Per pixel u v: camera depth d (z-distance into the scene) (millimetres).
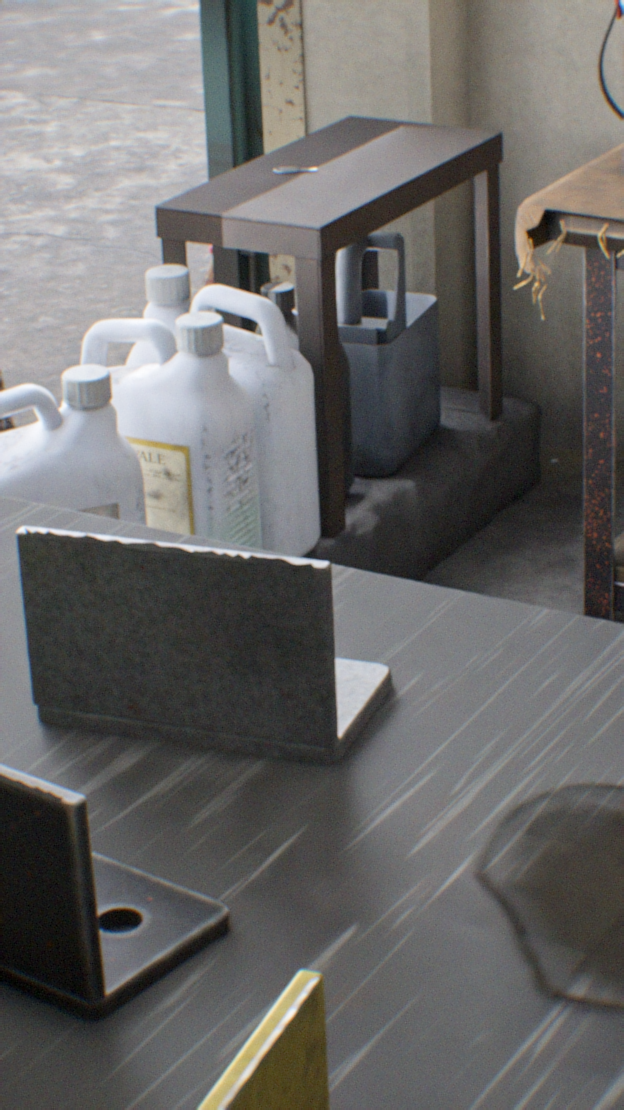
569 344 3090
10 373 3491
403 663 552
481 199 2875
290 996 355
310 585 495
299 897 463
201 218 2572
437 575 2812
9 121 4871
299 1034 353
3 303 3786
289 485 2541
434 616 574
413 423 2841
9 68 5312
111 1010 429
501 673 546
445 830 484
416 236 3016
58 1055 418
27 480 2266
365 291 2913
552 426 3146
